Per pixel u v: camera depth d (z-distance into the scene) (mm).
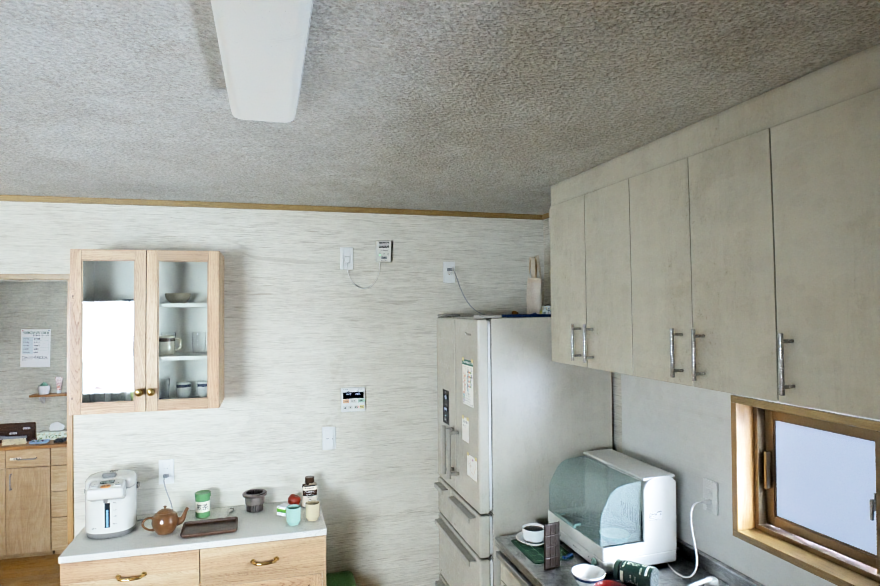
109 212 2760
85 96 1439
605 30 1131
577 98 1506
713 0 1016
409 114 1621
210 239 2889
